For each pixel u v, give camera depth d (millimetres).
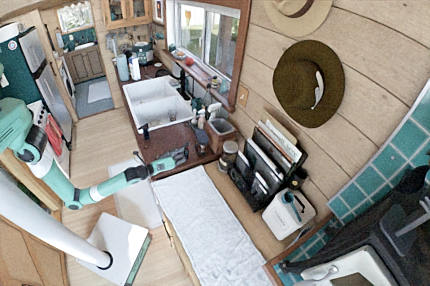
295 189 778
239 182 1024
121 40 2380
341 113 529
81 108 3166
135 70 1837
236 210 974
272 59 744
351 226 409
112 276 1154
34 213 560
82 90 3664
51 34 3141
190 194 1038
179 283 1381
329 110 552
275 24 631
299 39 579
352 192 521
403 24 243
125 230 1421
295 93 603
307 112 655
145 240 1422
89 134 2668
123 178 817
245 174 1015
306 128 699
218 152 1199
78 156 2355
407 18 226
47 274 1062
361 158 494
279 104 803
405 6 215
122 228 1431
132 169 829
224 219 933
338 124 552
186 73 1688
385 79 351
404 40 259
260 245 834
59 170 700
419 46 228
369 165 444
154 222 1769
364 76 411
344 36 419
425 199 139
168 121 1730
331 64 493
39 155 548
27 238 1026
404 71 291
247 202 996
